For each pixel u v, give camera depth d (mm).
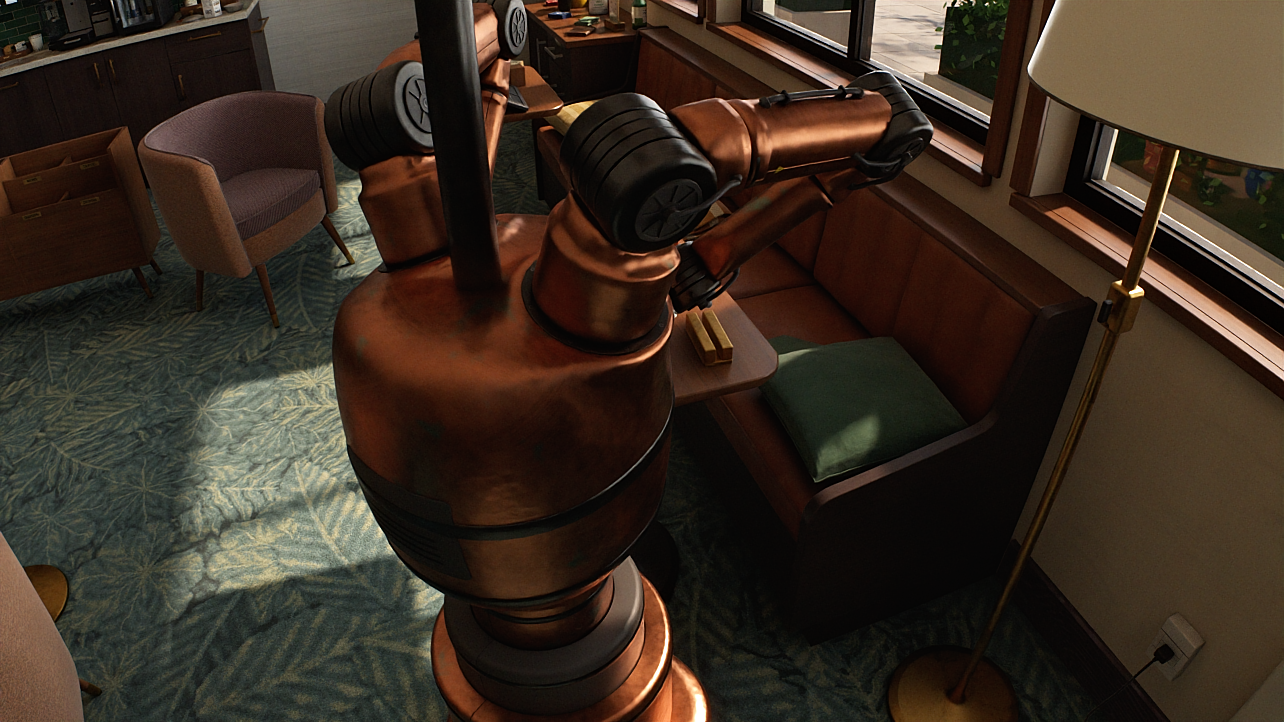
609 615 1132
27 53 3561
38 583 1797
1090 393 1086
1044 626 1735
